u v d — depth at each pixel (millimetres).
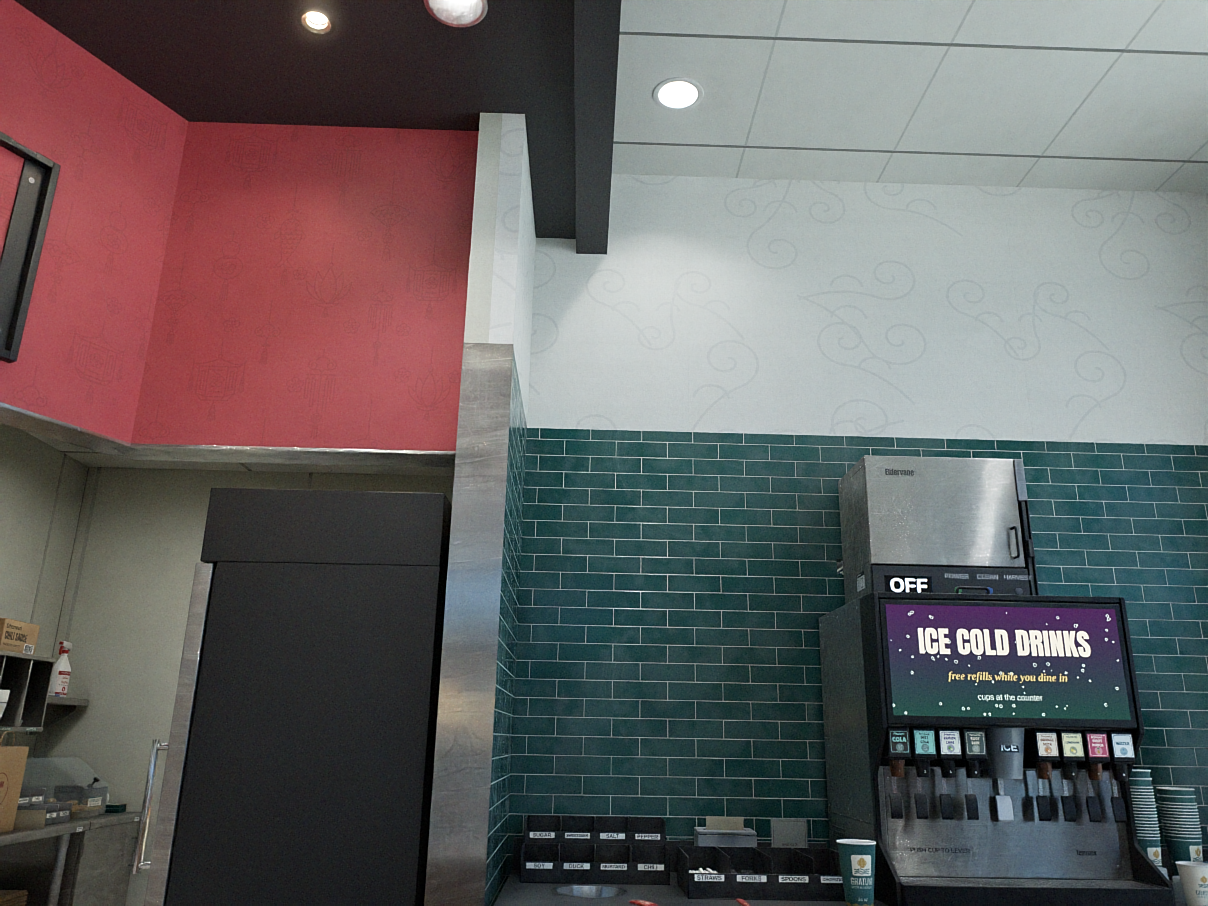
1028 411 3693
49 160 2657
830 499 3561
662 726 3292
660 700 3319
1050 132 3645
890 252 3890
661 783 3235
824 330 3773
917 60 3275
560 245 3854
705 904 2522
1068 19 3078
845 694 3011
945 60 3273
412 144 3166
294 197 3091
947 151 3773
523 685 3320
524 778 3227
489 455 2736
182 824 2444
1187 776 3294
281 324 2953
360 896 2406
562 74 2910
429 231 3068
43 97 2700
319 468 5304
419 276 3018
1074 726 2654
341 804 2471
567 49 2805
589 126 3044
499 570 2635
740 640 3390
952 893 2469
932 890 2469
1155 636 3439
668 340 3740
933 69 3317
